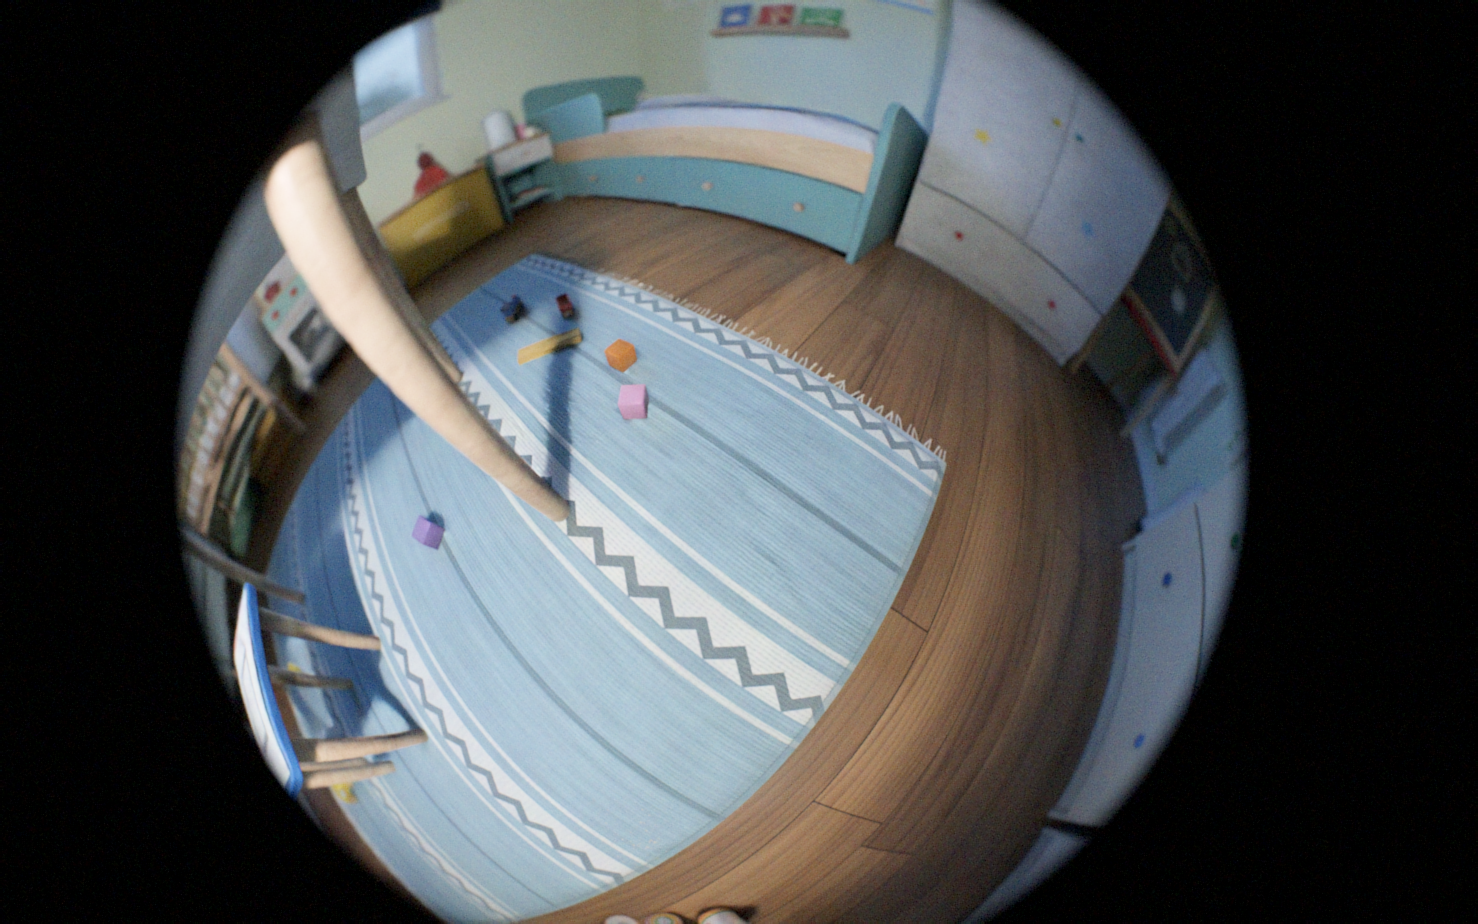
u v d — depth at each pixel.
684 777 0.240
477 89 0.435
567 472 0.433
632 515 0.405
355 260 0.063
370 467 0.425
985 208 0.540
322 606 0.249
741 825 0.202
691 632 0.335
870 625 0.333
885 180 0.557
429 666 0.268
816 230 0.768
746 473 0.436
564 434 0.464
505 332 0.603
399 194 0.596
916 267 0.845
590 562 0.372
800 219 0.769
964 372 0.574
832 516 0.406
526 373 0.532
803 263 0.758
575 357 0.548
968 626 0.320
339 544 0.329
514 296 0.603
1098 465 0.458
